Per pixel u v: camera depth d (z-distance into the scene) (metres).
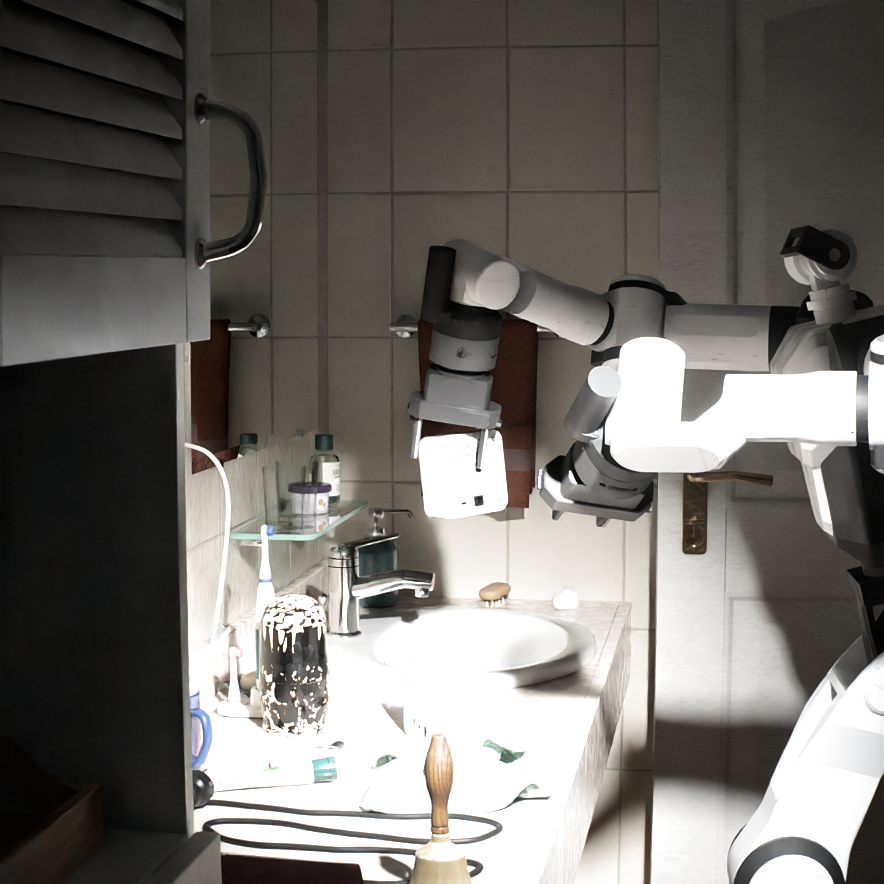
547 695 2.453
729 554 2.962
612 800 3.203
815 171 2.897
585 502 1.949
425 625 2.918
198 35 1.189
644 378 1.788
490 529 3.190
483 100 3.121
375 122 3.153
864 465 2.154
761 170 2.904
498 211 3.135
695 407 2.943
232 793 1.978
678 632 2.979
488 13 3.105
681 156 2.906
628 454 1.778
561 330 2.467
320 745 2.144
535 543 3.181
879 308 2.276
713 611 2.972
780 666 2.977
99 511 1.241
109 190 1.047
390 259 3.172
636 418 1.768
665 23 2.887
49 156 0.940
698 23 2.883
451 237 3.152
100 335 1.018
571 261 3.125
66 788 1.210
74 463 1.241
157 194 1.140
